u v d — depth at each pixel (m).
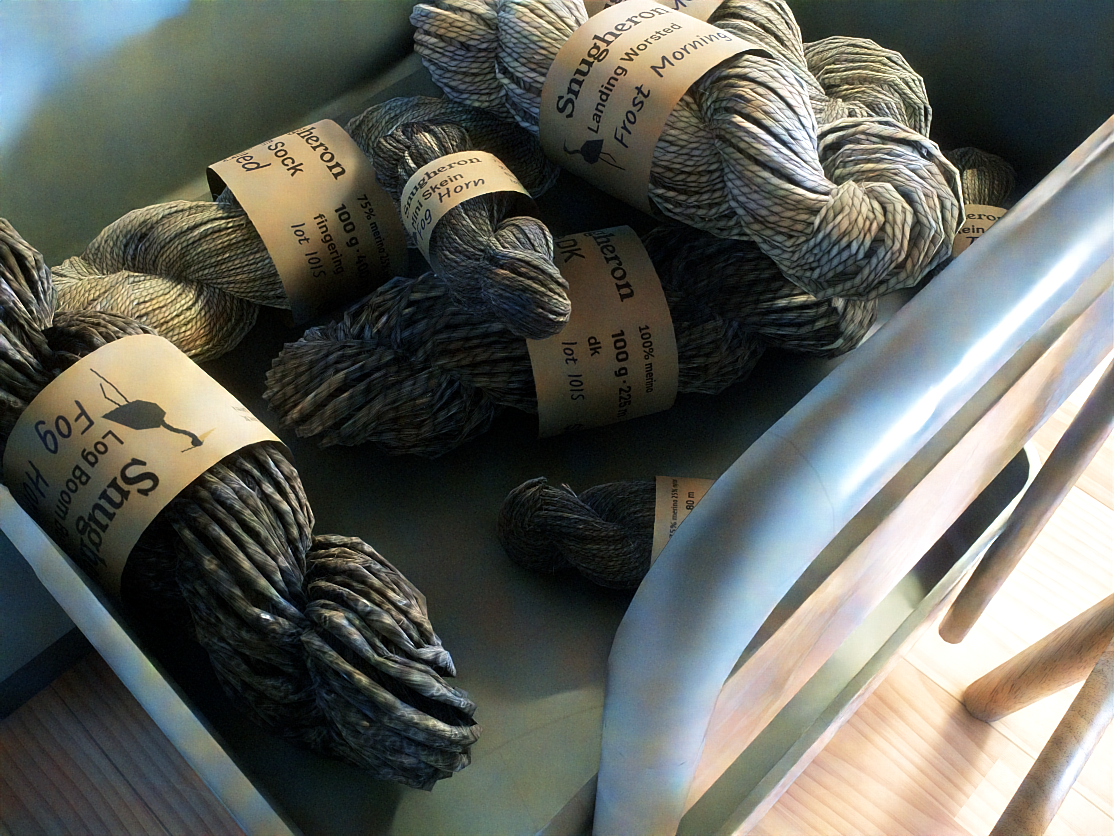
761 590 0.133
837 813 0.639
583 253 0.384
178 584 0.306
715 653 0.135
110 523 0.294
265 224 0.396
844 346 0.395
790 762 0.469
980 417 0.266
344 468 0.401
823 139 0.357
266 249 0.399
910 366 0.143
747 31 0.413
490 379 0.371
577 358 0.367
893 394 0.141
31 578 0.601
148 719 0.672
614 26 0.371
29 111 0.409
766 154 0.338
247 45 0.462
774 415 0.414
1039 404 0.362
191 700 0.350
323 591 0.298
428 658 0.288
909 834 0.632
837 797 0.644
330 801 0.331
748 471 0.136
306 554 0.328
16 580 0.593
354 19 0.496
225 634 0.293
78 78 0.416
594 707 0.348
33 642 0.633
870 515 0.250
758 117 0.345
